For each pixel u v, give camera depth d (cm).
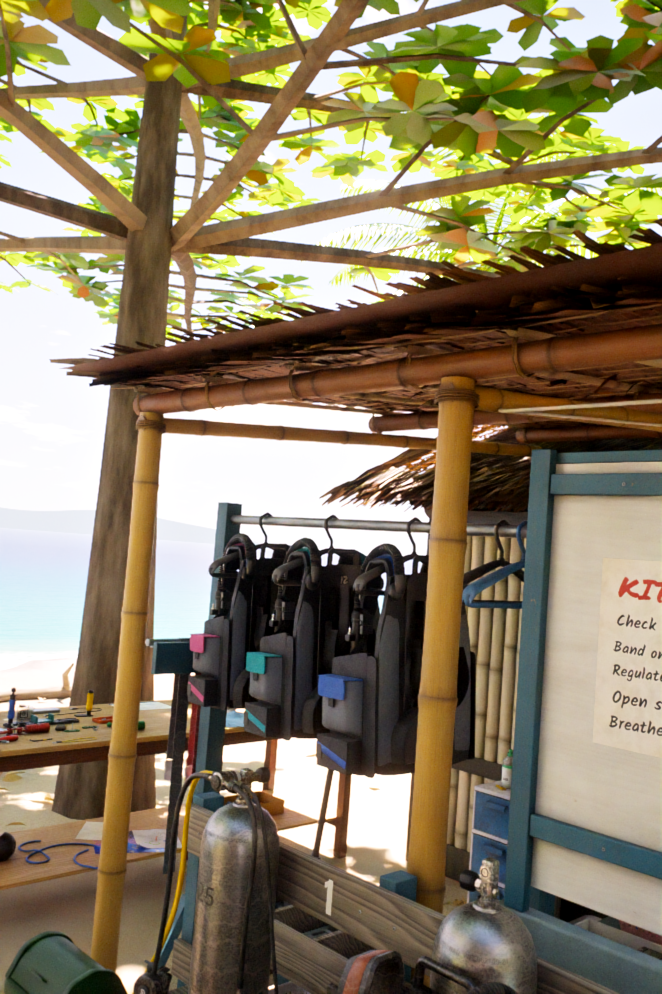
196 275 725.2
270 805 495.5
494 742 471.0
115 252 632.7
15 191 564.7
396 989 153.7
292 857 209.0
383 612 241.9
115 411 563.1
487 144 472.3
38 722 413.3
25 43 421.1
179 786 323.6
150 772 563.1
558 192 567.7
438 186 527.4
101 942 287.3
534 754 190.8
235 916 197.5
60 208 573.0
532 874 190.2
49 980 250.0
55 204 571.6
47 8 369.7
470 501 454.3
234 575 298.3
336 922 196.9
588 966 176.0
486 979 147.7
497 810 418.0
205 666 291.1
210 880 199.7
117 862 289.6
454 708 200.1
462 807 481.0
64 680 1024.6
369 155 773.2
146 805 557.8
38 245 670.6
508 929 152.0
